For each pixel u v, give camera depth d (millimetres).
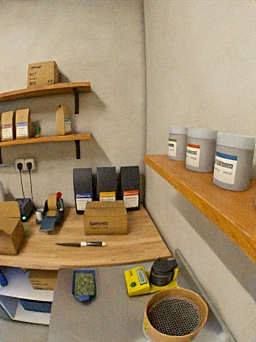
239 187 282
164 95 894
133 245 943
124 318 501
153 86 1053
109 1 957
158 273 635
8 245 754
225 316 385
